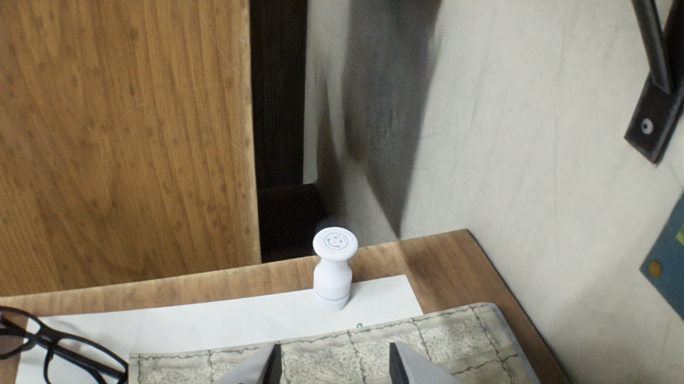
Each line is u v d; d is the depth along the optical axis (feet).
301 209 3.126
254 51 3.008
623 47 0.726
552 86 0.936
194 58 1.065
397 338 0.973
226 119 1.192
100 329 0.977
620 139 0.772
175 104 1.122
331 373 0.896
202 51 1.060
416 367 0.411
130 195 1.241
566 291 0.967
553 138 0.960
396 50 1.701
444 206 1.507
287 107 3.345
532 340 1.038
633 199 0.757
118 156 1.157
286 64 3.135
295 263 1.201
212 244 1.441
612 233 0.818
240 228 1.435
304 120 3.449
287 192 3.259
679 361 0.658
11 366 0.856
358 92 2.186
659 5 0.628
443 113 1.430
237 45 1.078
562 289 0.980
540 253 1.050
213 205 1.350
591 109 0.835
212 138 1.214
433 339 0.974
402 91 1.704
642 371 0.745
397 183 1.873
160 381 0.838
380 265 1.215
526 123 1.045
